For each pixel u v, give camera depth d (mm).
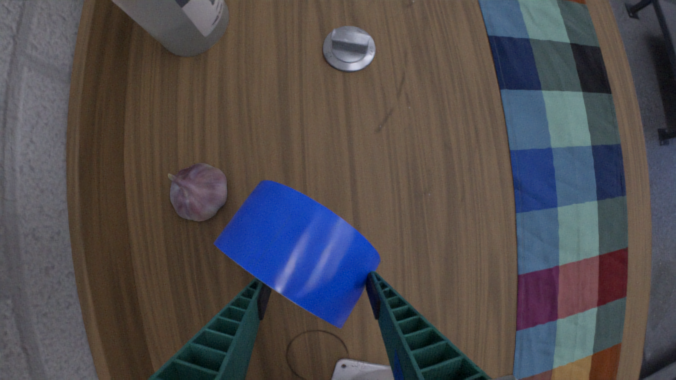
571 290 273
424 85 280
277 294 272
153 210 274
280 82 279
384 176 276
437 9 283
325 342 271
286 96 278
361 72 280
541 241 274
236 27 280
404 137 278
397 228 275
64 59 214
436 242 275
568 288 273
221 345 94
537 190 276
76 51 208
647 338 1162
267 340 271
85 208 212
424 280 274
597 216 276
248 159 276
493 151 278
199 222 274
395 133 278
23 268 164
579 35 283
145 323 269
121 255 255
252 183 275
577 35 283
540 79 280
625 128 281
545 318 272
